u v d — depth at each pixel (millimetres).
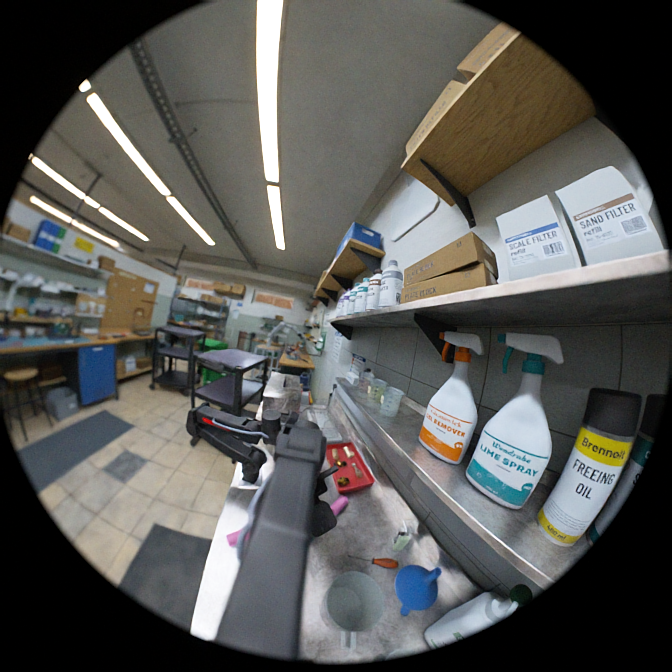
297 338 4642
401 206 633
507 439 93
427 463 169
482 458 111
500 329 217
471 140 141
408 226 589
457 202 274
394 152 603
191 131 369
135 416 715
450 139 164
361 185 938
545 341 89
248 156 693
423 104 269
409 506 241
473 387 250
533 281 76
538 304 90
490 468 93
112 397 664
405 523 210
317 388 1853
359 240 799
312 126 506
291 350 3122
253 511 74
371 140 559
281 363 2135
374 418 333
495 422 121
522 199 143
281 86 254
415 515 206
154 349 1287
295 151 687
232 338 4033
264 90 247
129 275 1079
